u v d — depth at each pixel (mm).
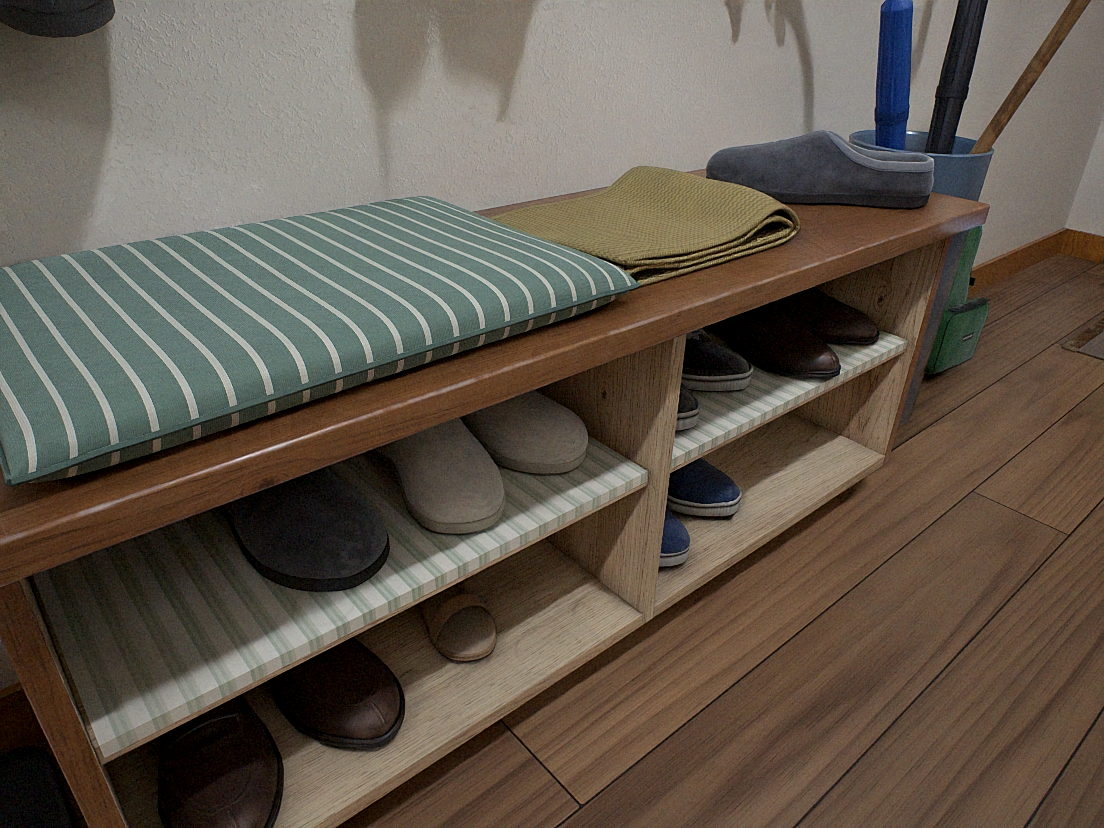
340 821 654
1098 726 834
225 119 680
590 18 893
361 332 483
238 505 635
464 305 527
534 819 728
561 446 744
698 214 791
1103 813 744
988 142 1170
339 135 754
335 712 696
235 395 432
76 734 457
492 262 584
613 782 764
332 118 743
